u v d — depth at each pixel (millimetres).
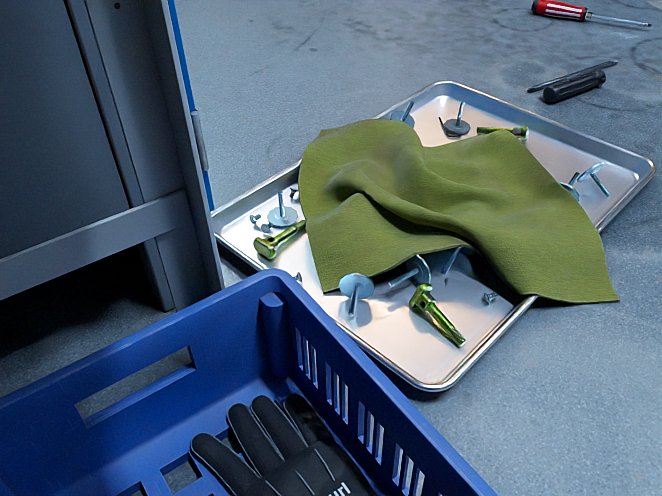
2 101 414
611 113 891
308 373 518
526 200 730
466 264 661
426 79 978
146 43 366
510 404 533
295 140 851
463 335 589
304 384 533
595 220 712
